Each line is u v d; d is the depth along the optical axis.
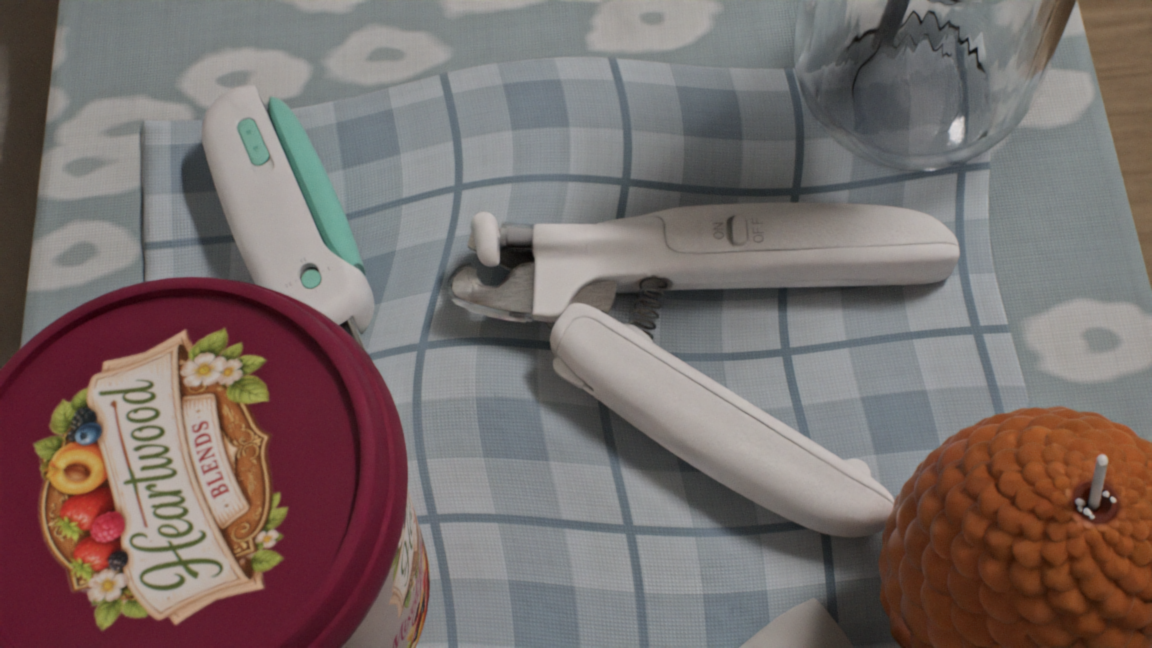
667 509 0.434
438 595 0.430
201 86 0.516
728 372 0.452
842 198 0.475
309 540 0.322
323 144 0.501
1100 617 0.326
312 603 0.312
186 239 0.487
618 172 0.486
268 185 0.467
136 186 0.501
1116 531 0.322
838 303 0.459
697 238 0.449
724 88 0.496
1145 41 1.517
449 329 0.467
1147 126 1.474
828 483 0.413
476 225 0.454
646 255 0.451
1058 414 0.353
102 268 0.488
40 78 0.644
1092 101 0.484
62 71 0.525
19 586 0.322
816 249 0.445
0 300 0.584
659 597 0.424
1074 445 0.334
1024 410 0.361
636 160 0.488
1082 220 0.465
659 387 0.429
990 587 0.336
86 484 0.331
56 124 0.515
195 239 0.487
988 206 0.470
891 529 0.382
